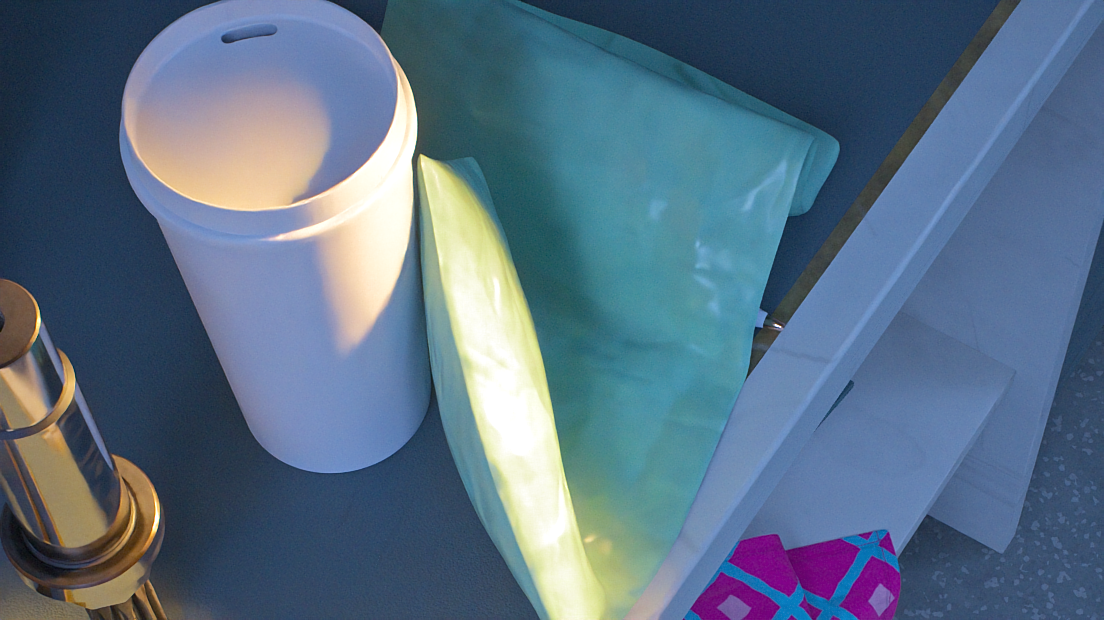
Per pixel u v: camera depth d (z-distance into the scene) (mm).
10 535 719
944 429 1547
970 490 1734
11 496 679
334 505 824
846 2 928
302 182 692
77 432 661
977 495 1734
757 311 836
